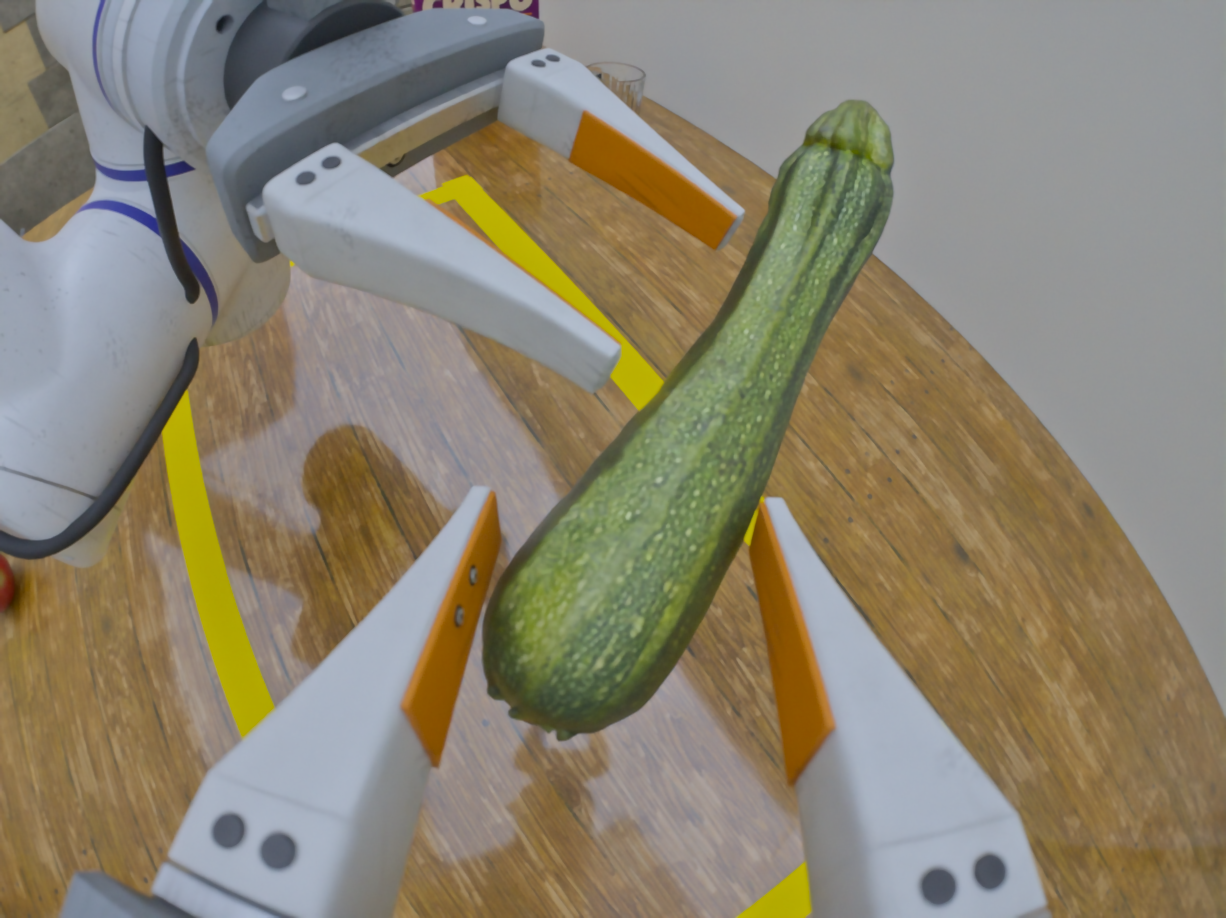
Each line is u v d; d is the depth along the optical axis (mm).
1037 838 232
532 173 560
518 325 97
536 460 372
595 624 82
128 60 85
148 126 106
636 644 83
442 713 68
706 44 550
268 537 328
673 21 565
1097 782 247
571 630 81
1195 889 159
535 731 282
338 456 364
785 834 252
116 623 279
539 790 264
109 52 84
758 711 293
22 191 1478
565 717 83
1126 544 360
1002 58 281
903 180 447
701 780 271
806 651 64
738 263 497
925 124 388
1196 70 138
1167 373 278
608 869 241
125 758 232
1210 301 216
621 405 400
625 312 450
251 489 345
